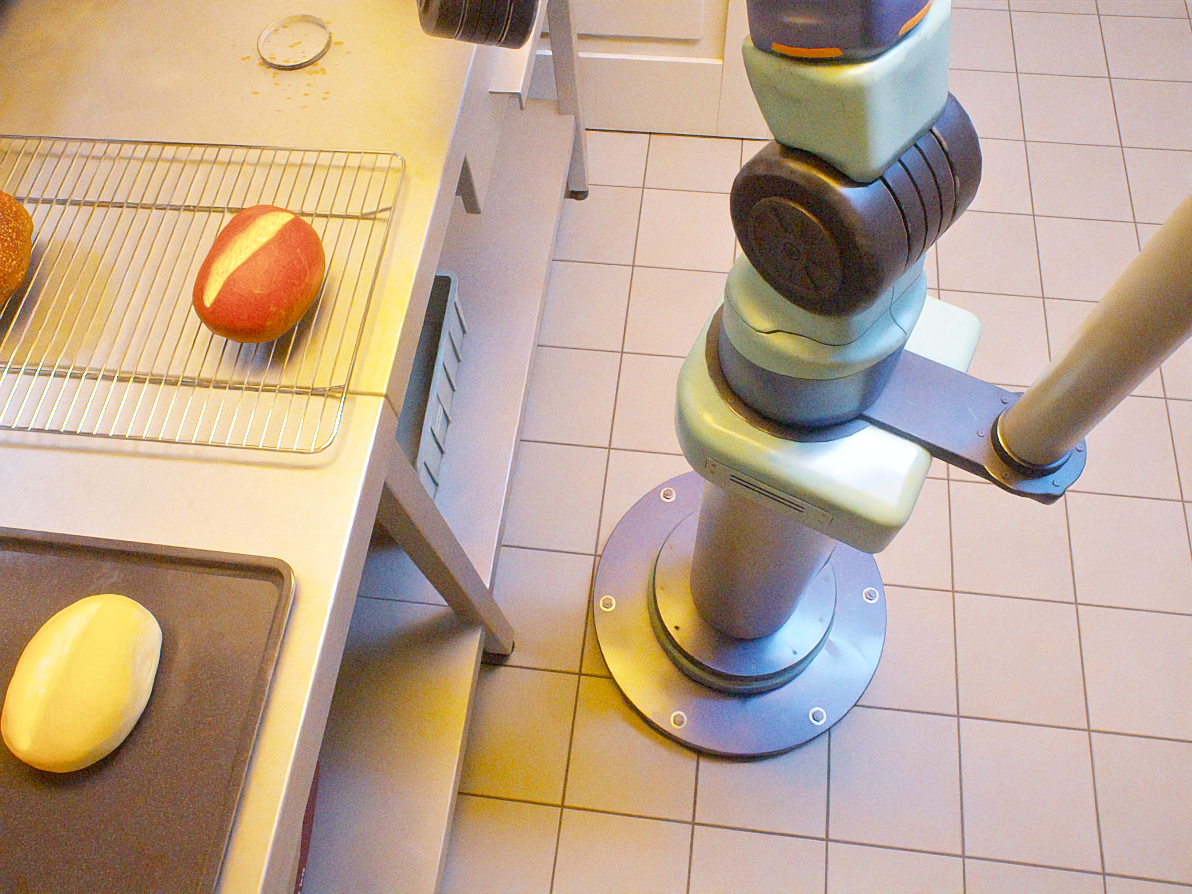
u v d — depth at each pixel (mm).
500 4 568
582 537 1484
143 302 662
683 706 1313
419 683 1160
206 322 592
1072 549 1433
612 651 1353
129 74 770
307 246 611
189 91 757
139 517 586
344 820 1091
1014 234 1708
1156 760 1288
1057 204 1734
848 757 1313
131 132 740
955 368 695
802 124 460
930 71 448
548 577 1457
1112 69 1883
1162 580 1403
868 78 417
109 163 726
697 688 1323
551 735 1349
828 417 656
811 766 1311
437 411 1248
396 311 647
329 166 688
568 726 1354
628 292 1693
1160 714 1316
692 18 1590
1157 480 1476
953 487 1489
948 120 488
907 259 504
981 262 1683
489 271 1440
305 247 609
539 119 1580
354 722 1142
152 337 648
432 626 1192
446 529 923
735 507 844
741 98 1738
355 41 774
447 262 1452
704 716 1305
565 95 1540
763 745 1283
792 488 674
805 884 1243
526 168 1531
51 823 501
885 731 1326
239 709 524
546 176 1521
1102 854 1241
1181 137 1792
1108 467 1491
